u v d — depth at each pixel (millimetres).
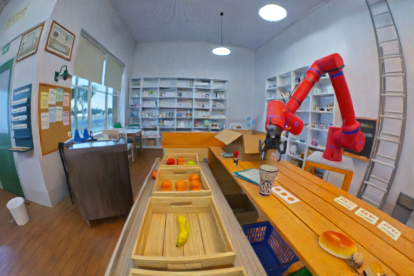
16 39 638
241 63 5175
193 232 555
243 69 5231
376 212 309
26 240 559
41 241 676
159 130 5160
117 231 1224
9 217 623
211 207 683
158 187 905
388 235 180
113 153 1218
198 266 351
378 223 252
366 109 1466
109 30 2445
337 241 229
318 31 2113
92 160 1104
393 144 1004
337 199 477
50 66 1125
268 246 963
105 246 986
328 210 420
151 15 2933
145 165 3280
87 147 1062
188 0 2450
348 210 386
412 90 594
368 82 1342
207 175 1195
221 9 2792
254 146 1021
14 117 868
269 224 1009
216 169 1625
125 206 1342
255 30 3638
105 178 1195
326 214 400
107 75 3057
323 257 231
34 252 514
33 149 1048
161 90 4915
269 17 2201
